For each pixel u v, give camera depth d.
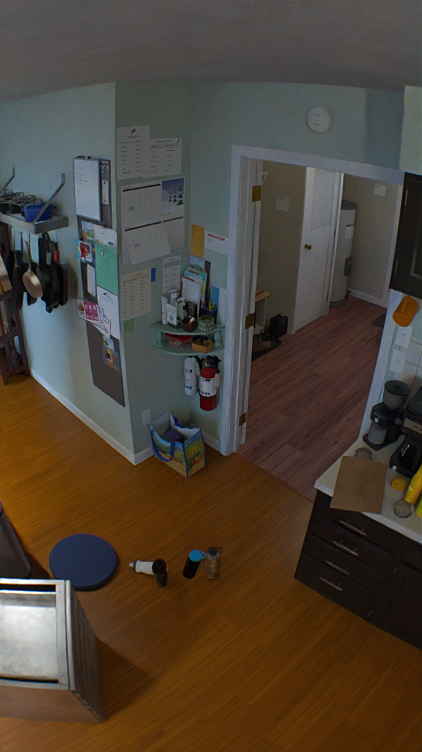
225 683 1.713
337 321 5.270
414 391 2.081
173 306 2.717
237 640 1.952
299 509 2.806
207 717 1.528
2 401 3.679
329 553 1.929
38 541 2.441
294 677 1.736
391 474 1.844
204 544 2.543
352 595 1.912
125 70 1.439
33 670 1.271
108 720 1.461
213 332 2.805
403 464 1.835
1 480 2.861
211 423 3.275
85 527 2.592
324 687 1.667
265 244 4.791
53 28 0.567
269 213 4.621
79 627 1.570
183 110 2.417
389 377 2.163
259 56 1.038
